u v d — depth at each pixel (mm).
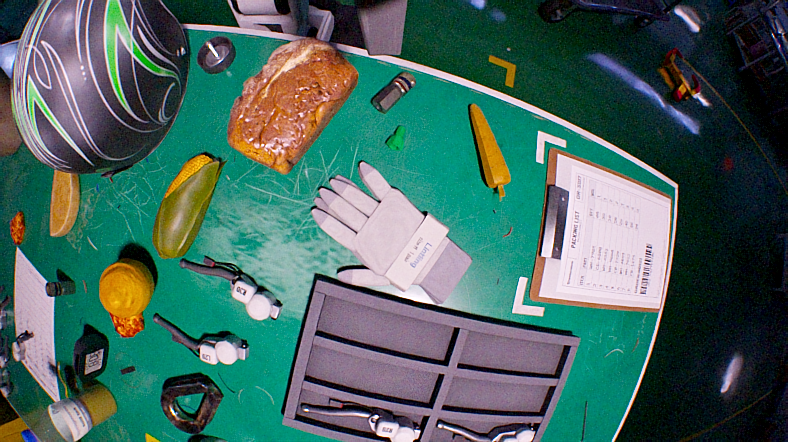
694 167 1425
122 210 346
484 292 385
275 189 374
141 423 305
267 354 349
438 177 395
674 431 1210
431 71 412
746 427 1332
